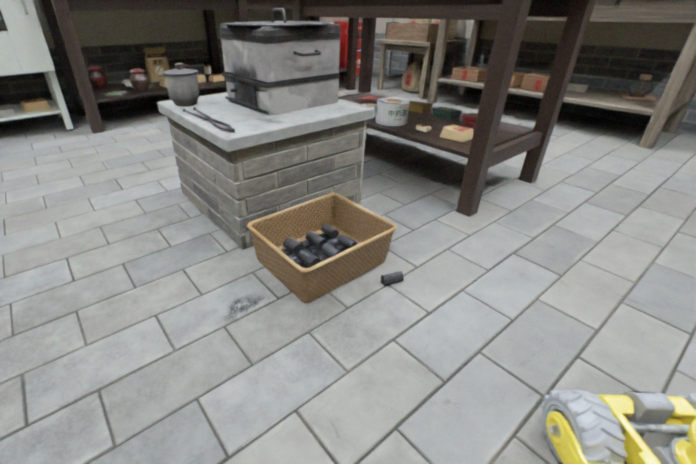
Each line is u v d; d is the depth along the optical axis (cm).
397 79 403.7
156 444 69.3
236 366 84.3
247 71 127.2
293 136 116.2
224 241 129.7
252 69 124.1
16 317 98.1
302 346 89.2
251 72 125.3
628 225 137.7
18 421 73.3
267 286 109.0
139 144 223.2
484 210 148.4
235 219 120.3
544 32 282.0
